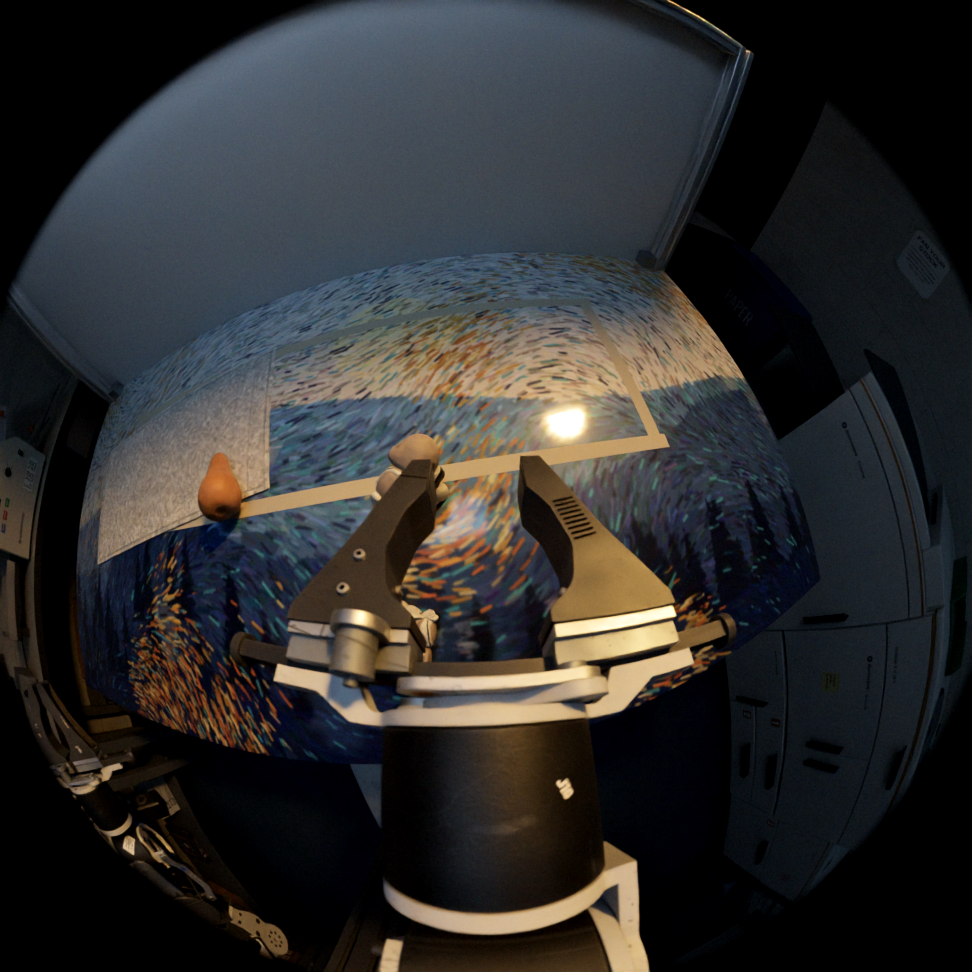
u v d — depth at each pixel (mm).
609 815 724
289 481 358
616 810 733
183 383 419
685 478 383
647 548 347
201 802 501
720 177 820
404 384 413
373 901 95
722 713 876
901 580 215
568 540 104
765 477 393
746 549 349
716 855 474
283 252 402
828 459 464
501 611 319
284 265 430
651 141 271
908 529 210
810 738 366
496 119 255
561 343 454
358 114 196
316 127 192
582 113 236
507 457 380
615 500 367
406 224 442
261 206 288
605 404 416
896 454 242
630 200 425
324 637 76
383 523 108
